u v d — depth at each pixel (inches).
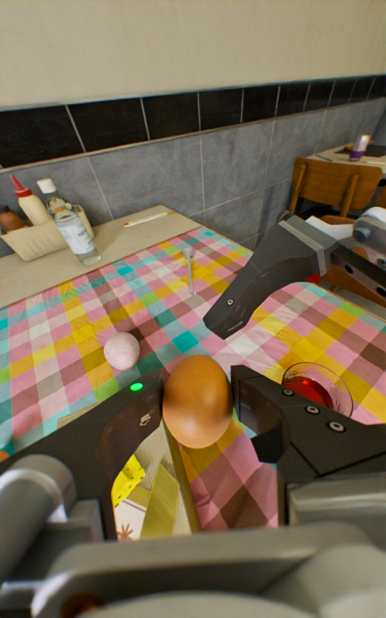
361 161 43.55
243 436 10.38
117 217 32.33
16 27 17.83
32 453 2.35
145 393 3.82
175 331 15.45
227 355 13.70
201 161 35.34
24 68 19.32
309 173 41.33
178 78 26.90
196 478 9.36
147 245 25.35
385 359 12.63
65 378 13.44
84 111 23.25
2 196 23.25
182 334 15.20
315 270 4.49
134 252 24.39
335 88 43.96
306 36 33.83
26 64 19.26
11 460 2.26
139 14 21.65
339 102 47.19
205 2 24.16
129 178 30.11
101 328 16.27
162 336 15.23
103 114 24.36
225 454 9.91
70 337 15.87
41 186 17.22
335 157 48.57
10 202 23.94
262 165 44.29
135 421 3.57
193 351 14.11
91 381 13.14
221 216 45.80
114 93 24.07
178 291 18.70
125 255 24.06
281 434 2.95
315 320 15.16
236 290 4.85
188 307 17.13
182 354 14.01
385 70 50.74
